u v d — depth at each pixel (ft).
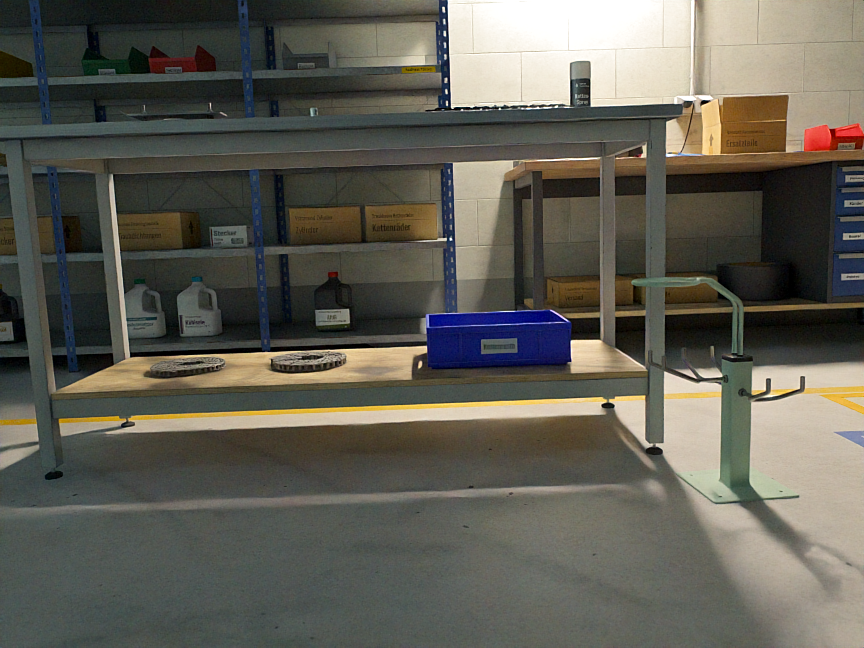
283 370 6.898
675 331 13.249
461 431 7.394
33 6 10.585
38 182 12.793
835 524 4.909
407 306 13.288
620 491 5.630
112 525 5.321
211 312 11.865
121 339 7.867
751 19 12.731
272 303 13.228
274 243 13.085
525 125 6.075
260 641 3.756
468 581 4.305
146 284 13.137
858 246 10.836
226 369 7.108
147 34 12.552
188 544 4.951
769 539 4.718
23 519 5.495
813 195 11.194
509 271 13.244
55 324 13.196
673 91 12.870
